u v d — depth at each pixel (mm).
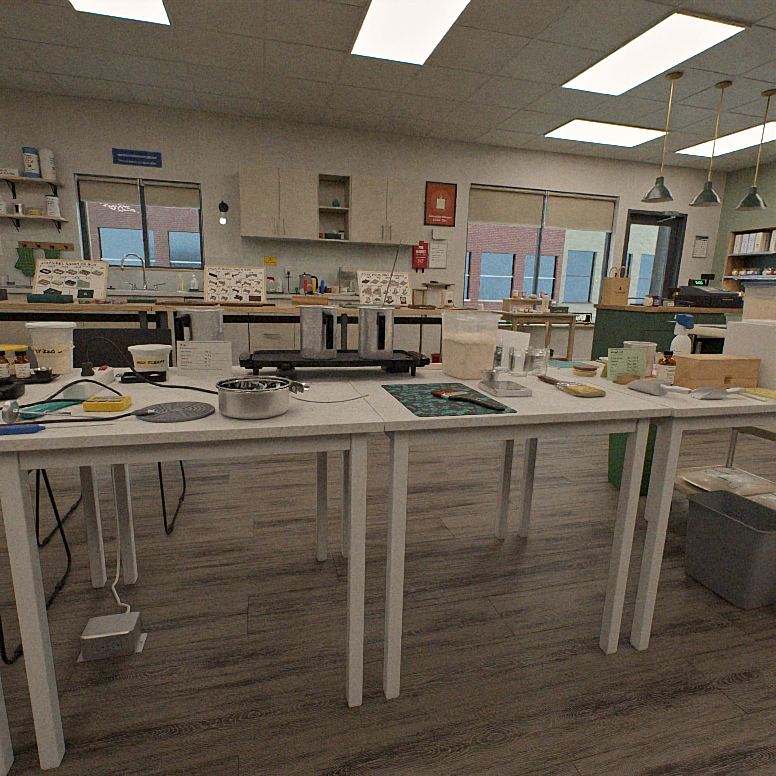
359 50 3553
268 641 1385
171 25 3275
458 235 5942
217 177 5117
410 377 1513
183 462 2732
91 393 1163
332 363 1395
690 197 6705
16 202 4703
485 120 4985
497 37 3339
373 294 3886
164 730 1102
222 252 5275
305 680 1252
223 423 963
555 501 2364
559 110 4651
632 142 5527
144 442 892
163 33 3416
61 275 3335
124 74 4118
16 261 4794
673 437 1253
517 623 1490
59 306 2926
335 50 3583
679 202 6675
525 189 6079
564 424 1176
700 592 1672
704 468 2354
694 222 6807
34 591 924
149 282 5144
